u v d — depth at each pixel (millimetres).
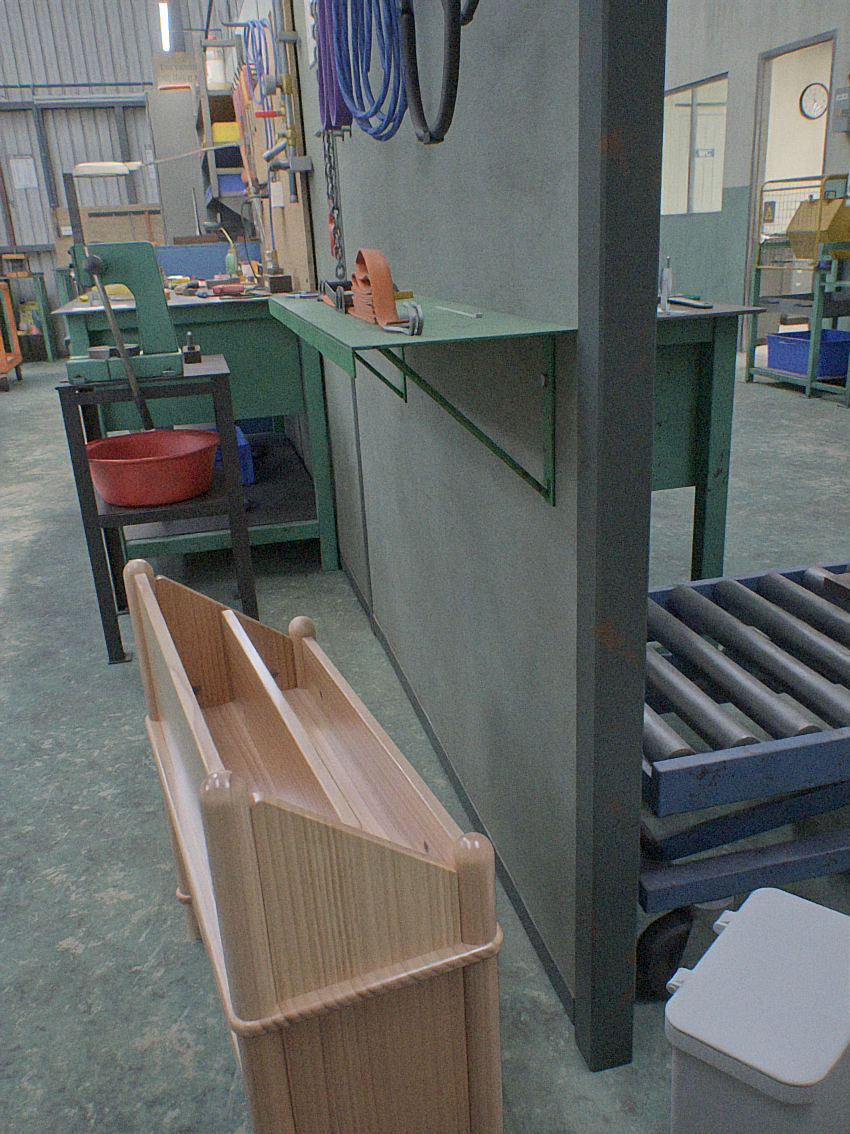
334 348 1019
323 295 1639
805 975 949
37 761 2064
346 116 1595
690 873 1286
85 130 9292
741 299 7383
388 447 2044
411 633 2072
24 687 2418
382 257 1137
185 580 3121
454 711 1755
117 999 1399
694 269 8002
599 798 1087
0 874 1695
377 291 1096
